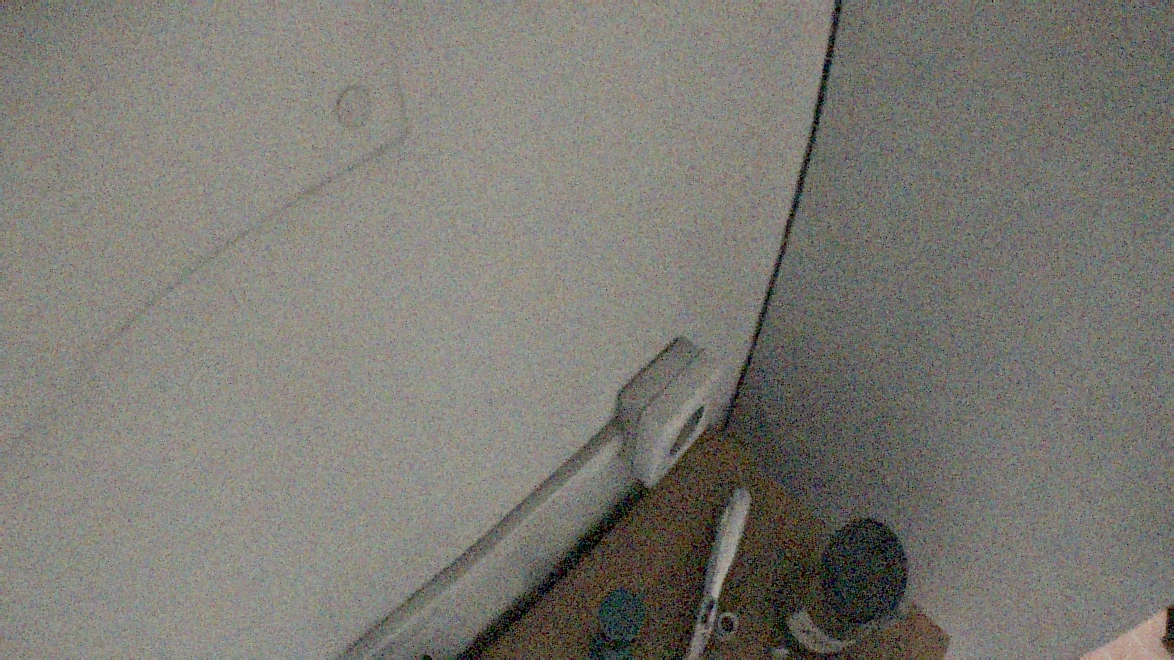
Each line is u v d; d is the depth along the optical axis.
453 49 0.109
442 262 0.146
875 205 0.315
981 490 0.320
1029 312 0.231
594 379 0.267
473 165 0.136
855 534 0.280
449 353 0.170
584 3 0.130
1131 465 0.167
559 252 0.188
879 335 0.365
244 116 0.066
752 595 0.362
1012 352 0.255
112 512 0.082
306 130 0.078
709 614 0.337
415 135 0.116
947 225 0.268
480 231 0.152
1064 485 0.235
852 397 0.421
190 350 0.091
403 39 0.098
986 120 0.206
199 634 0.126
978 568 0.346
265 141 0.072
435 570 0.244
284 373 0.119
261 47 0.062
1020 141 0.191
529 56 0.128
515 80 0.129
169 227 0.063
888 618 0.301
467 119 0.125
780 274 0.431
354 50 0.076
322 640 0.194
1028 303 0.230
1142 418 0.153
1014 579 0.305
